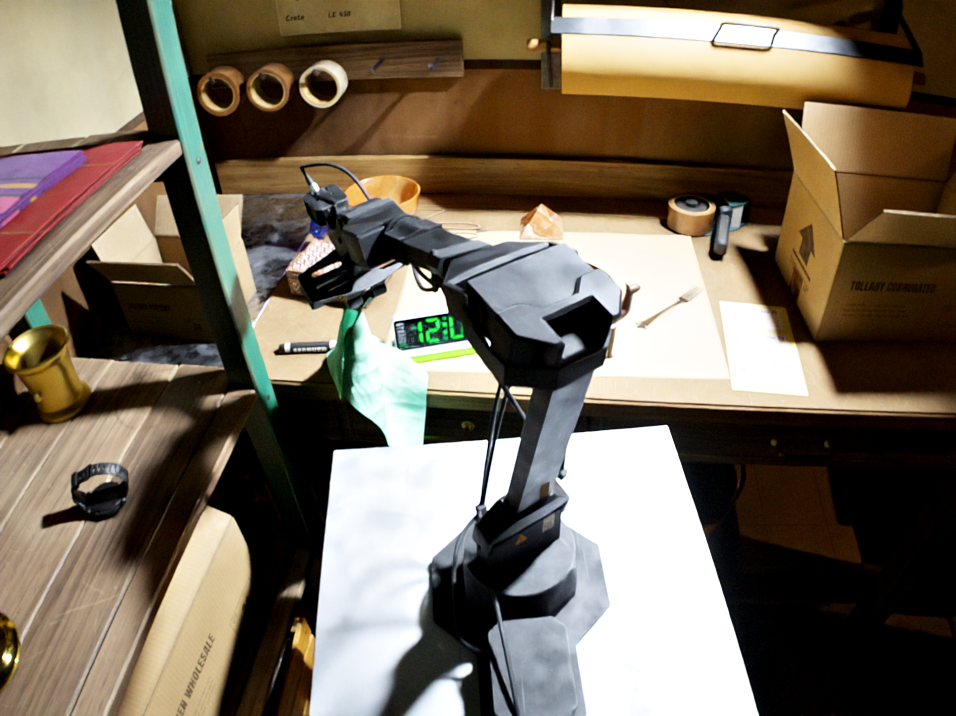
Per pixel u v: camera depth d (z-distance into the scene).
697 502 1.640
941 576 1.451
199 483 0.839
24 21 0.899
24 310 0.501
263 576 1.190
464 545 0.747
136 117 1.261
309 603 1.708
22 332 0.971
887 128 1.107
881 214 0.860
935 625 1.513
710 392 1.027
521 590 0.700
